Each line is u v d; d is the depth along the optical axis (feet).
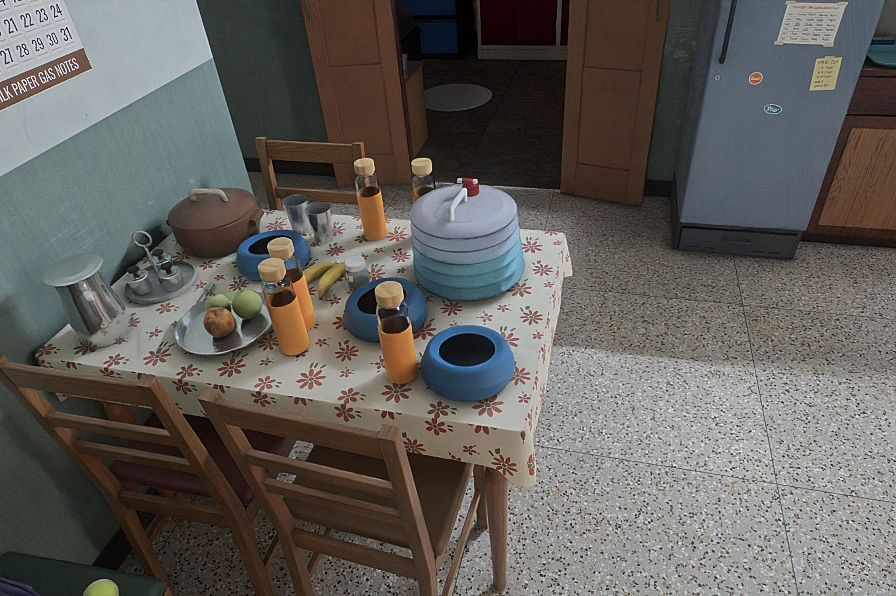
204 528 6.275
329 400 4.203
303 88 11.588
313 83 11.472
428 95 16.005
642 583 5.540
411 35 15.176
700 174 8.660
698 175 8.677
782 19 7.258
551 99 15.345
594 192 11.060
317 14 10.184
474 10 19.529
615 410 7.174
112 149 5.424
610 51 9.536
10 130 4.492
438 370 4.071
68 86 4.926
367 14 10.181
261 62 11.473
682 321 8.351
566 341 8.179
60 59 4.819
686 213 9.077
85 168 5.166
